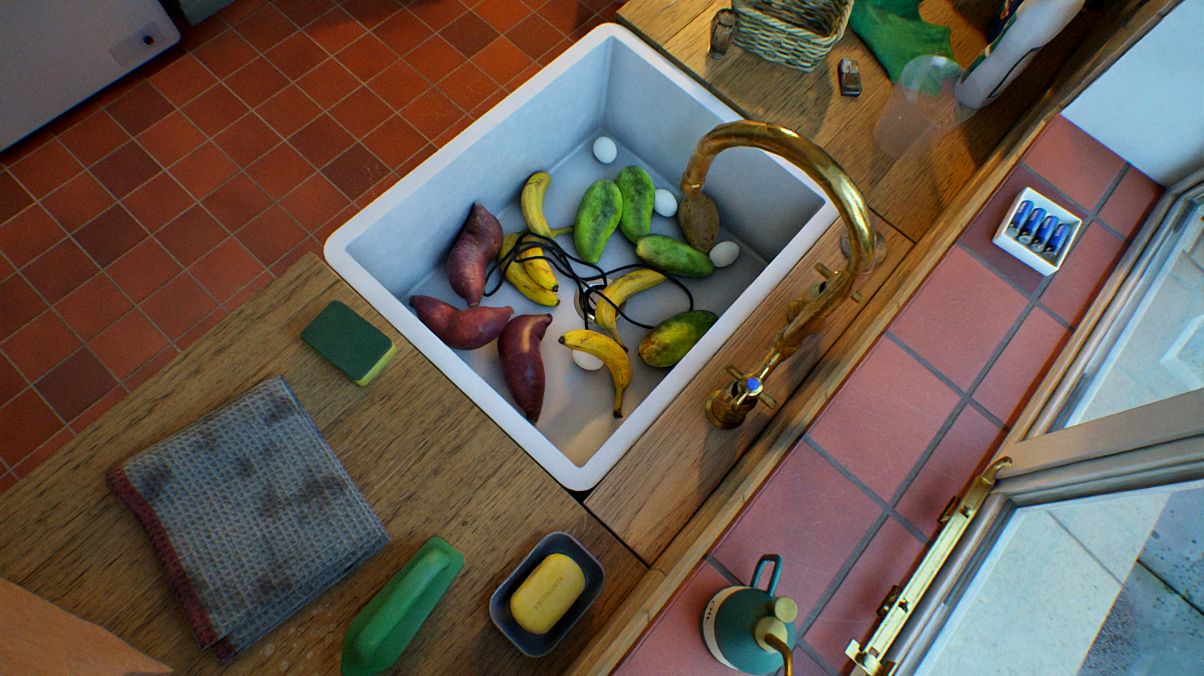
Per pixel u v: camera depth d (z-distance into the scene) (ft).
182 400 2.545
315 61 6.748
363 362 2.558
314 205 6.184
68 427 5.300
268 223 6.077
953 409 2.263
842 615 1.995
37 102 5.870
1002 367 2.337
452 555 2.335
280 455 2.473
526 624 2.278
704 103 3.324
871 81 3.438
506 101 3.213
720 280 3.818
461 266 3.400
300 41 6.817
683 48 3.393
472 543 2.467
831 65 3.449
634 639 2.028
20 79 5.638
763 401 2.390
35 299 5.627
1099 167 2.699
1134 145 2.666
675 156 3.778
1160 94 2.476
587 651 2.246
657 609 2.064
